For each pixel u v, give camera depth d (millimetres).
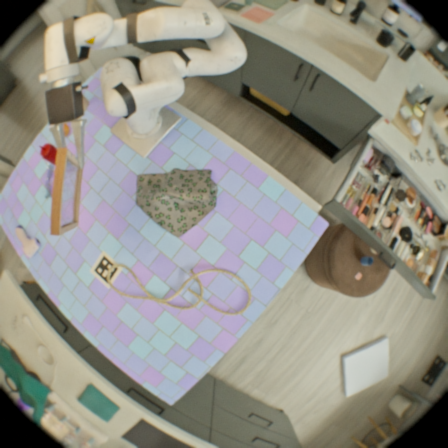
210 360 703
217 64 572
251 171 791
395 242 930
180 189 728
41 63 1892
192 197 719
